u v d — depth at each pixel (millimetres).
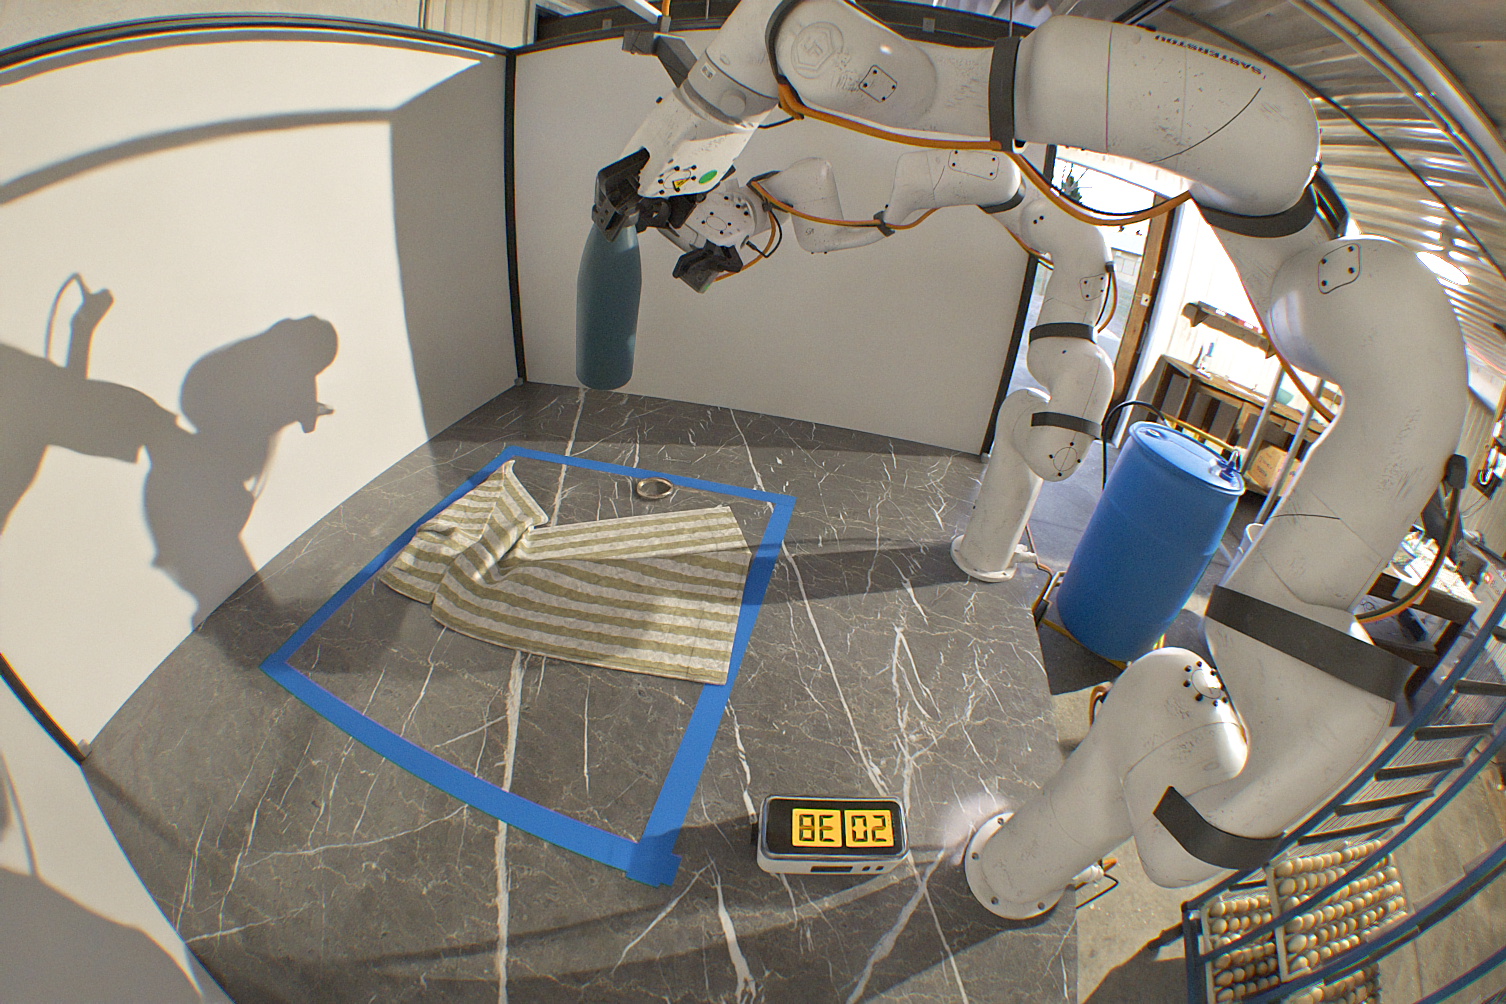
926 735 570
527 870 406
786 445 1176
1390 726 1115
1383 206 849
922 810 486
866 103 268
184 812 320
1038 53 179
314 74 496
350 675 560
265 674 525
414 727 519
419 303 976
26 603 227
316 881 331
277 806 382
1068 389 572
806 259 1084
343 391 833
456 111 860
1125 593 1535
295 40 420
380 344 899
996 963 332
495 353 1294
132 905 162
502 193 1120
